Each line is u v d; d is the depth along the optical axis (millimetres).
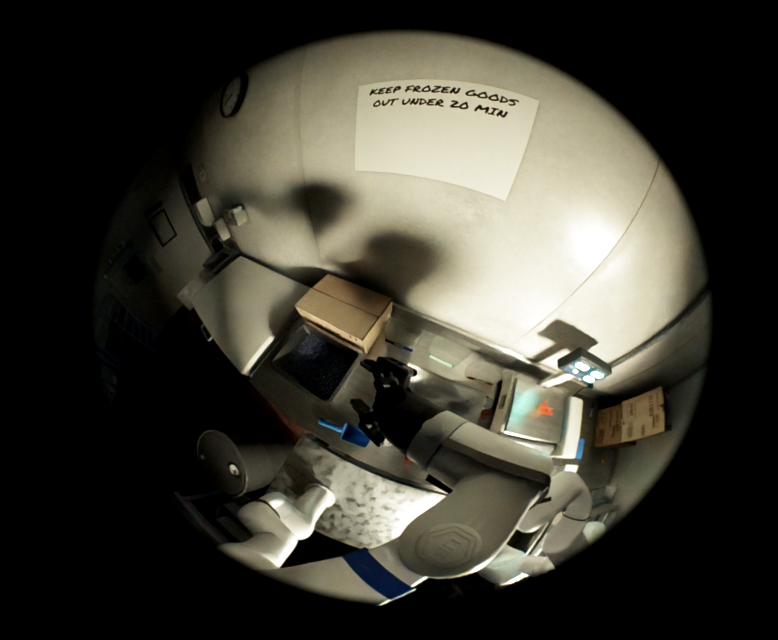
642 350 256
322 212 554
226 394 1160
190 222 1075
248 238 951
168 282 1086
